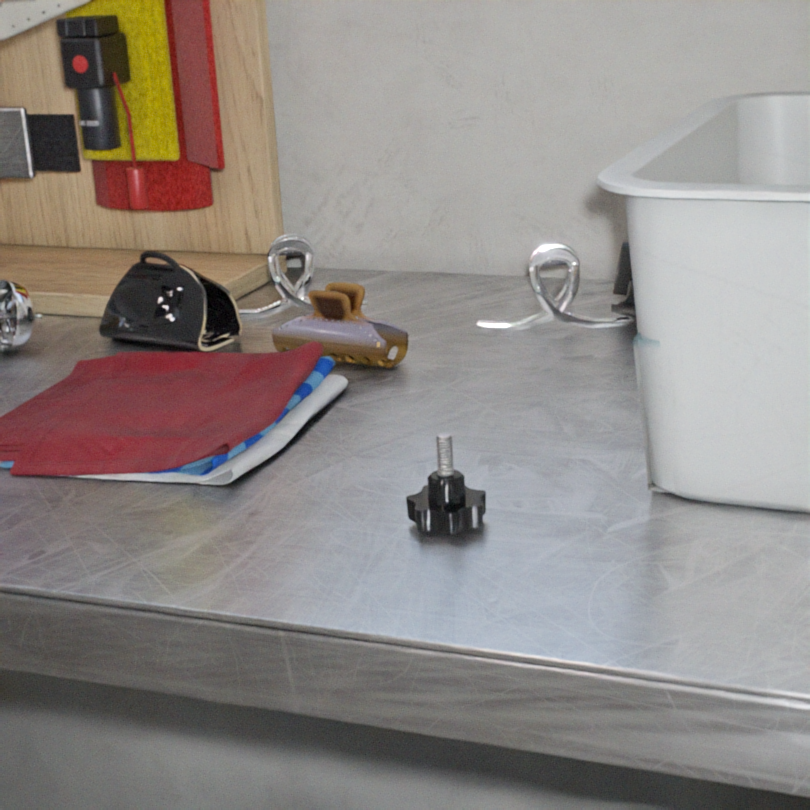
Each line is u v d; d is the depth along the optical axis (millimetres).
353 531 711
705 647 585
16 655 685
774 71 1059
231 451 792
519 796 1342
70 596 662
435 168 1175
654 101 1096
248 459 787
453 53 1140
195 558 691
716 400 694
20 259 1243
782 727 555
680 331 688
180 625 644
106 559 695
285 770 1431
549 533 697
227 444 787
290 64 1192
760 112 921
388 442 826
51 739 1530
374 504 741
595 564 662
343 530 713
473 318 1062
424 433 837
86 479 796
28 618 675
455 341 1009
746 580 639
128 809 1523
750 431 693
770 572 645
